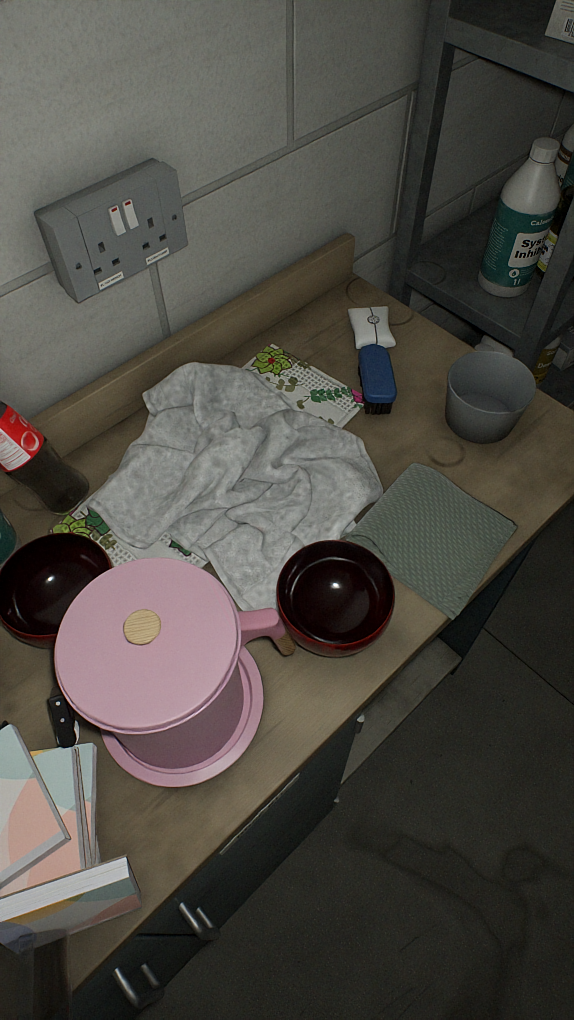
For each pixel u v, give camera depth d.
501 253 0.988
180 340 0.838
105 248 0.651
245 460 0.730
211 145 0.713
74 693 0.476
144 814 0.589
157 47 0.604
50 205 0.621
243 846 0.741
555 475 0.798
